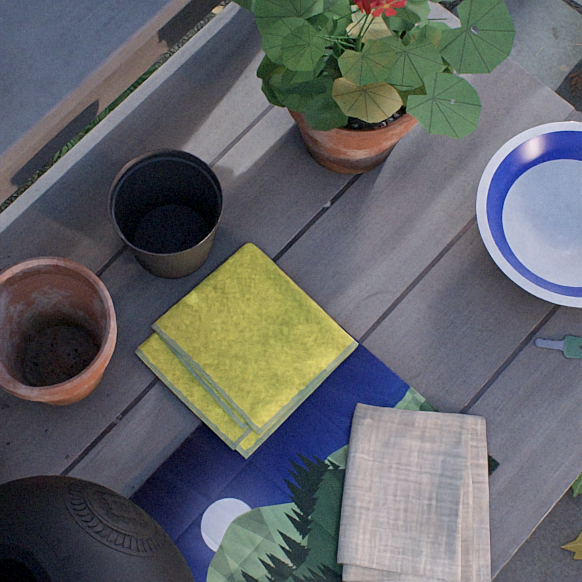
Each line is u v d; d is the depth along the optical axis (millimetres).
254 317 1219
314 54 1033
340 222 1264
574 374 1209
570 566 1995
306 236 1258
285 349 1206
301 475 1170
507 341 1221
